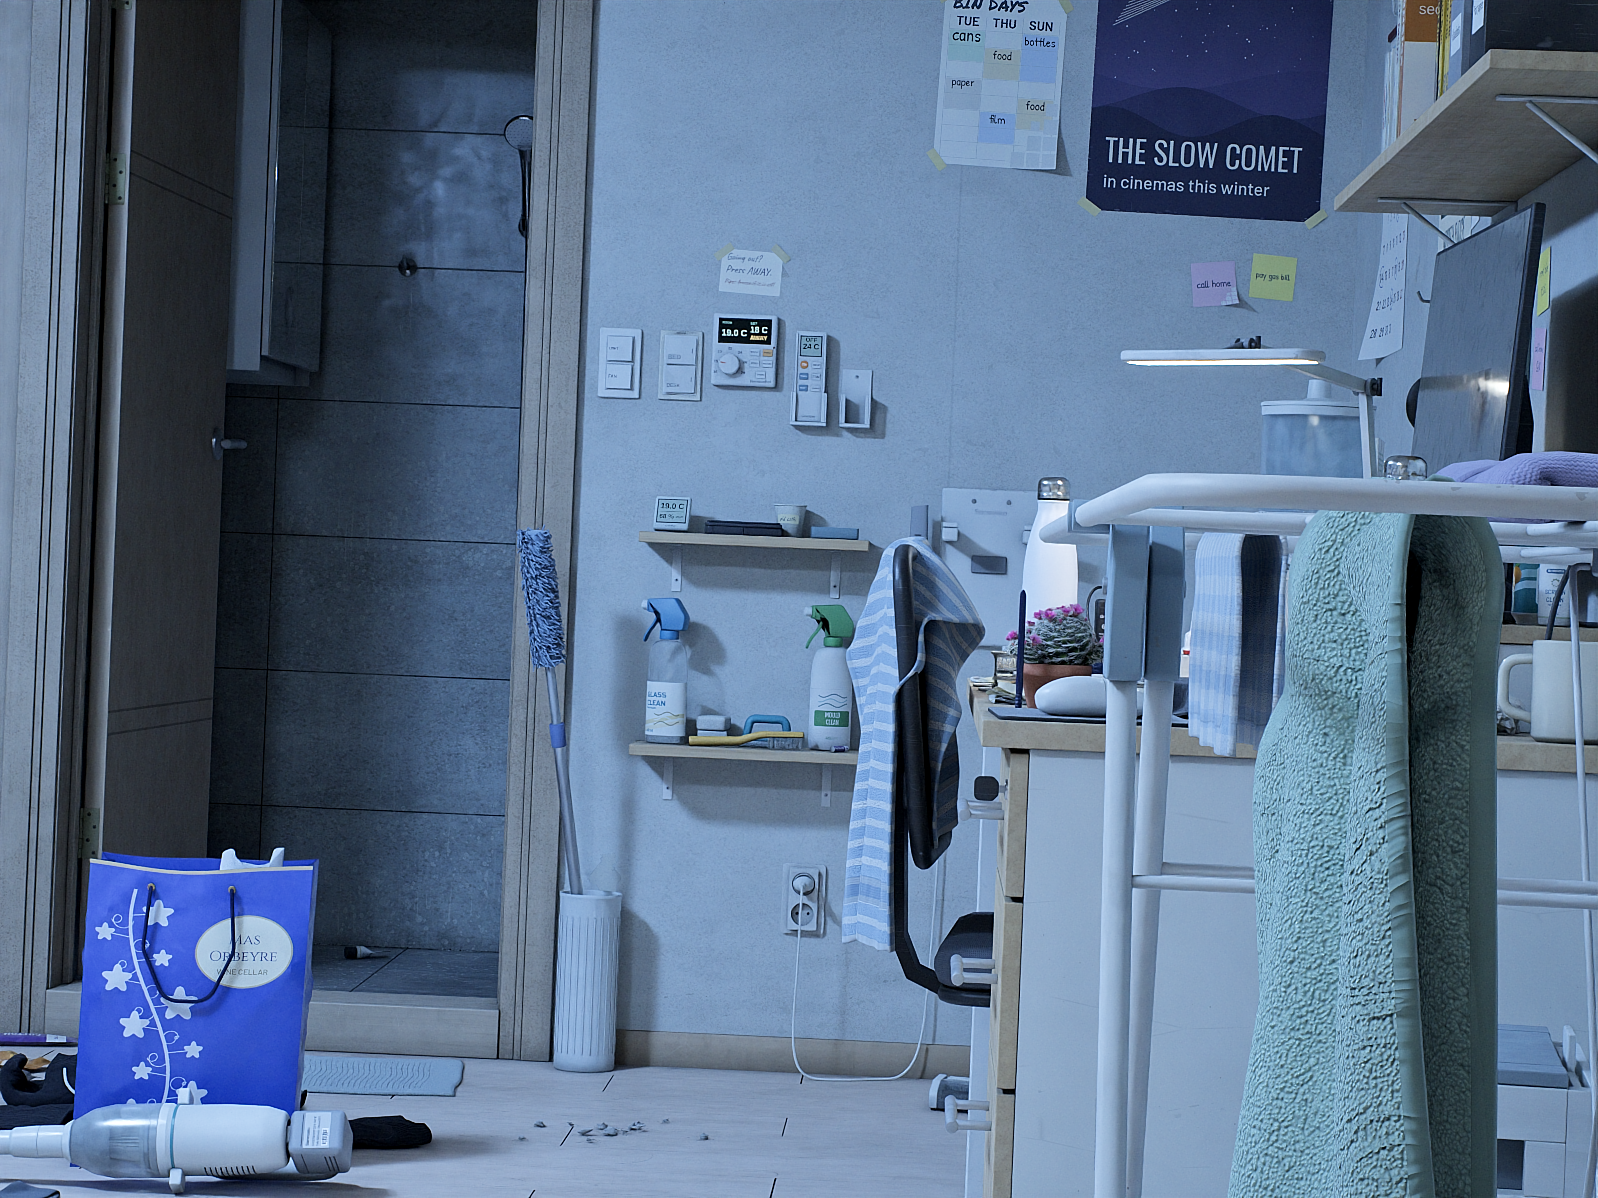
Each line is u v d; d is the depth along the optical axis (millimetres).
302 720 7661
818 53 5971
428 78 7645
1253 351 4140
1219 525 1807
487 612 7644
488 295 7642
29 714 6009
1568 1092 2642
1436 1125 1376
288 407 7660
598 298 5988
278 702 7663
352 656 7656
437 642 7649
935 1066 5959
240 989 4789
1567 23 3276
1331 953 1454
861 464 5971
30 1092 5279
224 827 7668
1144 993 1940
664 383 5966
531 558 5737
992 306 5961
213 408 6851
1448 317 3874
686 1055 5976
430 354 7647
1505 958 3160
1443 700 1359
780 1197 4769
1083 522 1785
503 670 7643
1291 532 1933
